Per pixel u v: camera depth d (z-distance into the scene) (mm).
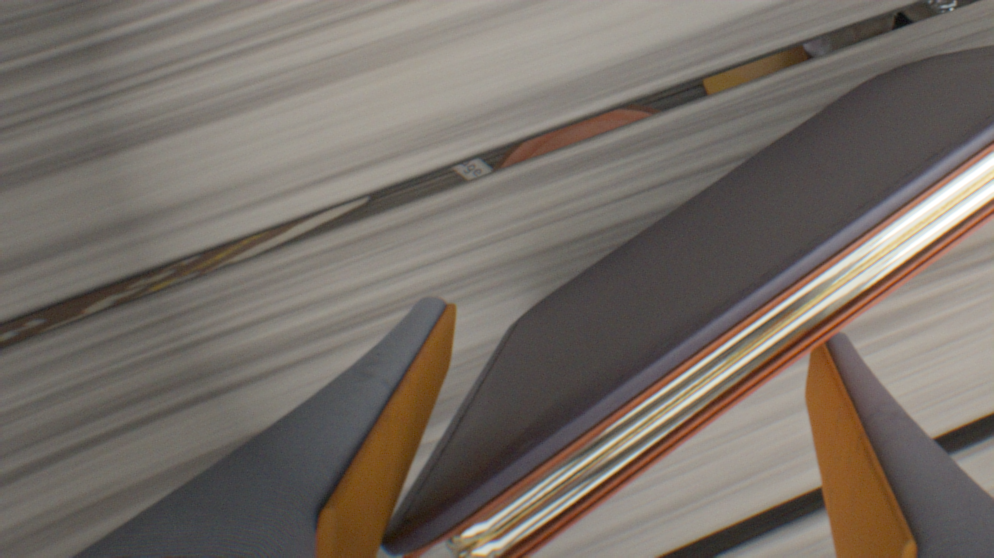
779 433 201
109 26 195
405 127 200
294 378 191
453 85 202
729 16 211
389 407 91
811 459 201
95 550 68
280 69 198
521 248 199
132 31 196
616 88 206
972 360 208
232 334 191
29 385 186
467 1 204
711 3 211
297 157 196
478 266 198
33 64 193
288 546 71
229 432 189
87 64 194
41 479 185
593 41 207
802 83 211
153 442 187
